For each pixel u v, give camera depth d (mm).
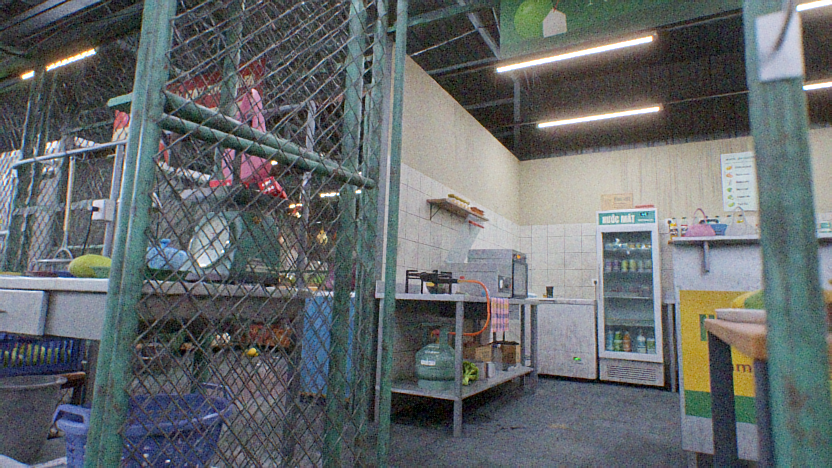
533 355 4203
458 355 2799
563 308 5067
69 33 5585
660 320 4667
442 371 2956
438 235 3994
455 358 2805
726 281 2336
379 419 1434
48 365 1993
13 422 1612
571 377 5236
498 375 3664
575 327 4983
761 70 359
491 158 5249
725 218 5068
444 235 4098
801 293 331
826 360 325
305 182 1618
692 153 5306
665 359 5134
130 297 904
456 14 3116
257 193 1458
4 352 1867
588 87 6025
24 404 1630
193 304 1137
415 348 3572
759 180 359
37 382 1813
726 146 5164
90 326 1122
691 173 5281
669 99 4689
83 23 5503
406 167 3557
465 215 4350
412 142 3658
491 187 5213
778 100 353
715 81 5368
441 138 4123
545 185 6027
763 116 360
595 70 7473
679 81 5542
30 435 1646
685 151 5342
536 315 4781
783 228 341
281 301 1491
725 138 5240
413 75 3714
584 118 5058
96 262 1248
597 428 3062
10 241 2687
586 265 5652
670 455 2555
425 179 3823
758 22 365
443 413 3309
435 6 6349
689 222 5219
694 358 2351
